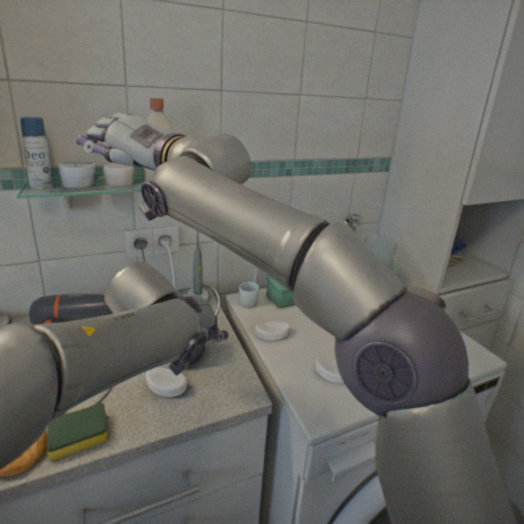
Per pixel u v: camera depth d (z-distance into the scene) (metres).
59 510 0.614
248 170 0.443
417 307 0.246
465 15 0.974
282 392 0.767
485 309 1.260
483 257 1.356
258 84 1.001
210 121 0.984
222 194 0.340
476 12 0.945
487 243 1.337
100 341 0.283
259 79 0.998
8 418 0.201
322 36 1.028
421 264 1.189
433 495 0.215
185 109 0.947
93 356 0.270
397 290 0.259
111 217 0.965
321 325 0.269
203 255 1.115
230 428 0.714
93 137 0.548
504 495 0.222
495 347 1.362
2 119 0.797
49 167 0.799
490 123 0.948
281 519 0.829
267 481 0.898
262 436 0.761
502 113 0.953
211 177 0.362
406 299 0.254
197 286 1.046
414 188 1.192
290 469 0.757
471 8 0.957
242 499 0.809
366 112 1.175
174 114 0.940
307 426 0.687
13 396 0.207
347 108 1.142
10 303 0.935
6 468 0.552
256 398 0.733
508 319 1.307
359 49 1.088
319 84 1.075
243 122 1.022
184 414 0.688
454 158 1.042
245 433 0.737
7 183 0.842
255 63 0.978
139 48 0.856
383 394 0.231
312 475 0.701
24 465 0.564
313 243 0.276
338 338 0.261
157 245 1.033
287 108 1.061
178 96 0.929
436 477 0.215
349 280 0.259
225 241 0.335
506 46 0.884
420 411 0.222
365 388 0.236
